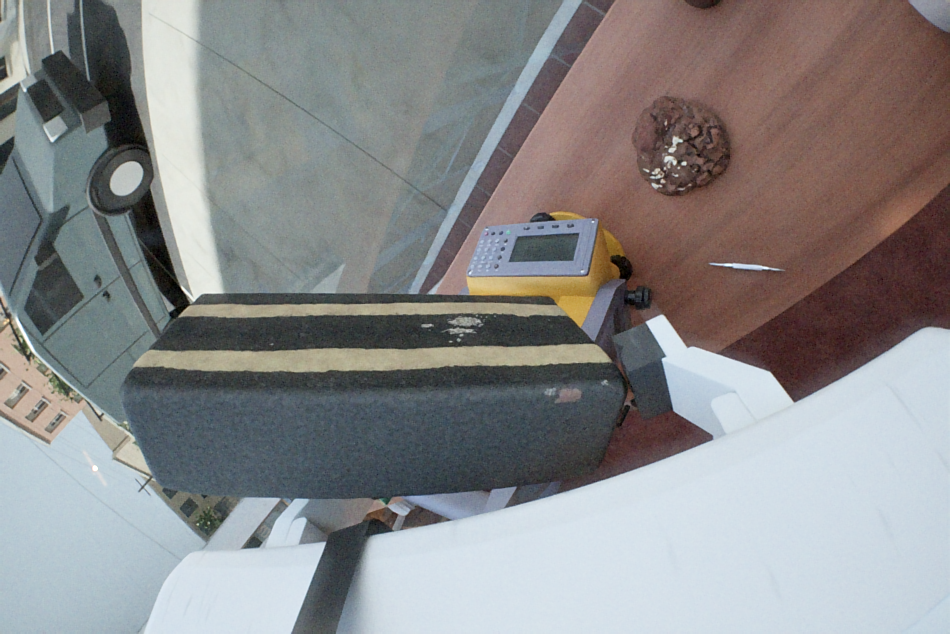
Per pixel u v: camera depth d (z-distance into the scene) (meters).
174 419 0.067
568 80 0.328
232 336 0.088
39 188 2.306
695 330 0.432
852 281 1.081
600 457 0.098
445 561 0.055
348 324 0.101
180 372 0.071
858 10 0.150
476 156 1.455
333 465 0.080
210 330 0.089
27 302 2.511
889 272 0.964
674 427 2.061
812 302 1.229
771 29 0.208
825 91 0.212
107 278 3.600
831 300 1.174
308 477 0.080
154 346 0.078
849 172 0.238
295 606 0.058
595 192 0.391
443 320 0.109
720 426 0.060
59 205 2.426
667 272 0.406
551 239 0.351
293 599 0.060
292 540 0.084
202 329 0.089
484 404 0.081
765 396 0.058
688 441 2.073
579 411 0.088
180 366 0.073
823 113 0.224
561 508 0.055
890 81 0.168
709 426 0.078
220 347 0.083
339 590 0.054
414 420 0.079
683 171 0.315
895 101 0.174
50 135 1.961
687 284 0.402
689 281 0.398
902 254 0.897
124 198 3.204
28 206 2.356
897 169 0.205
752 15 0.209
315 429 0.075
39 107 1.974
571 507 0.054
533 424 0.087
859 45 0.169
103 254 3.350
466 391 0.080
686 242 0.373
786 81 0.228
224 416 0.069
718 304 0.395
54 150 2.051
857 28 0.161
